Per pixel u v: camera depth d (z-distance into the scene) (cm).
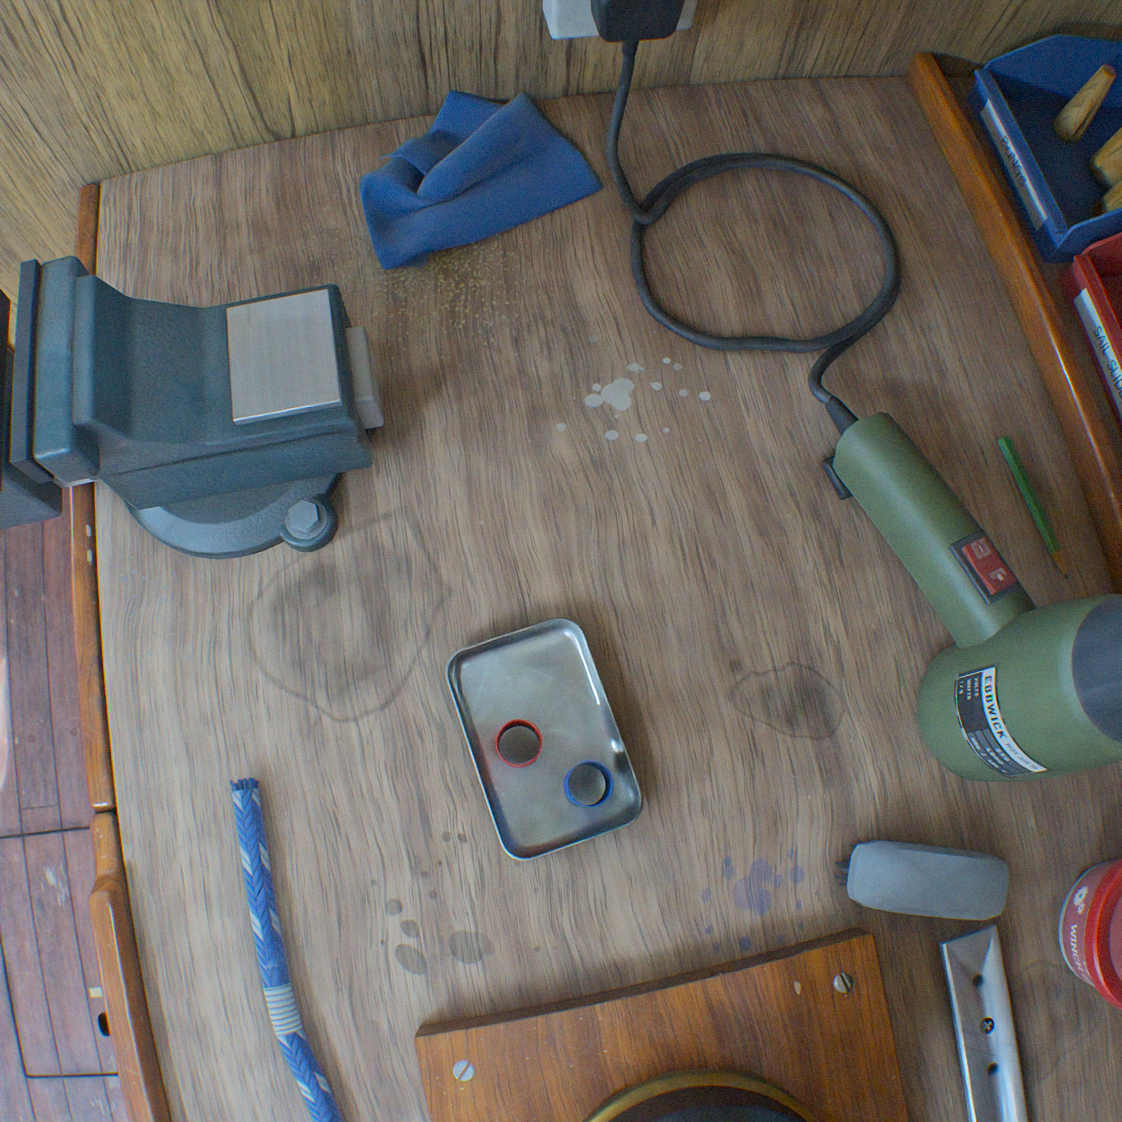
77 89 45.0
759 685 44.6
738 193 53.4
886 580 46.5
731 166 52.8
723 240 52.3
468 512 46.7
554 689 44.1
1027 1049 39.3
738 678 44.7
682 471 47.8
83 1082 111.1
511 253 51.4
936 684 41.5
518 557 46.1
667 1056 37.3
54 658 129.7
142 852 41.0
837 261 52.2
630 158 53.9
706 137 54.6
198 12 42.5
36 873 120.1
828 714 44.3
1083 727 30.9
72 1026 113.6
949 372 50.3
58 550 134.8
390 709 43.6
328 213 51.9
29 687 128.2
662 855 42.0
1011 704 34.4
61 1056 112.0
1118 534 45.5
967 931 41.0
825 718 44.2
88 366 35.0
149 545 45.6
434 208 50.8
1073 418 47.9
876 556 46.8
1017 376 50.5
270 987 38.3
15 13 38.3
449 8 46.5
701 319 50.6
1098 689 29.9
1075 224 53.9
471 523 46.6
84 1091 110.6
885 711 44.4
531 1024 37.5
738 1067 37.2
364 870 41.3
